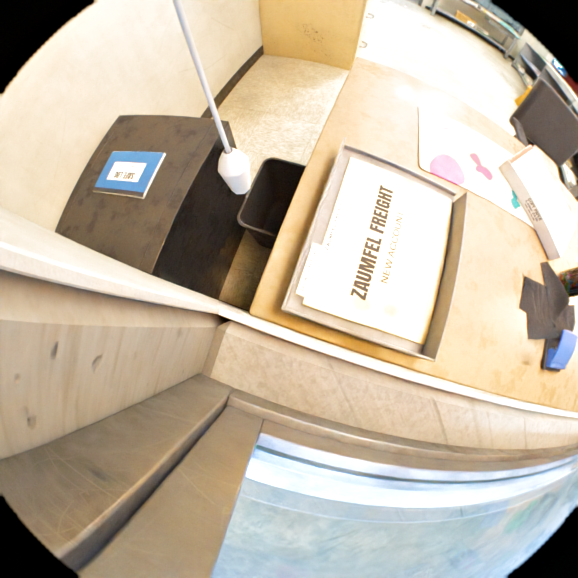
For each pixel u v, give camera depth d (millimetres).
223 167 99
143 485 64
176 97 928
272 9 914
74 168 603
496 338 442
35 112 290
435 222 457
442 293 429
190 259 768
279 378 232
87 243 588
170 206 596
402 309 439
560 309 427
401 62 1401
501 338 442
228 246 1073
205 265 904
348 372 235
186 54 777
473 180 476
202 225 763
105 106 581
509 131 1348
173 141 619
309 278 444
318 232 459
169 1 391
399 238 453
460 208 430
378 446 196
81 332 71
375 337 440
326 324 387
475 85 1408
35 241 70
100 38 302
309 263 447
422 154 480
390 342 439
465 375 434
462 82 1401
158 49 607
